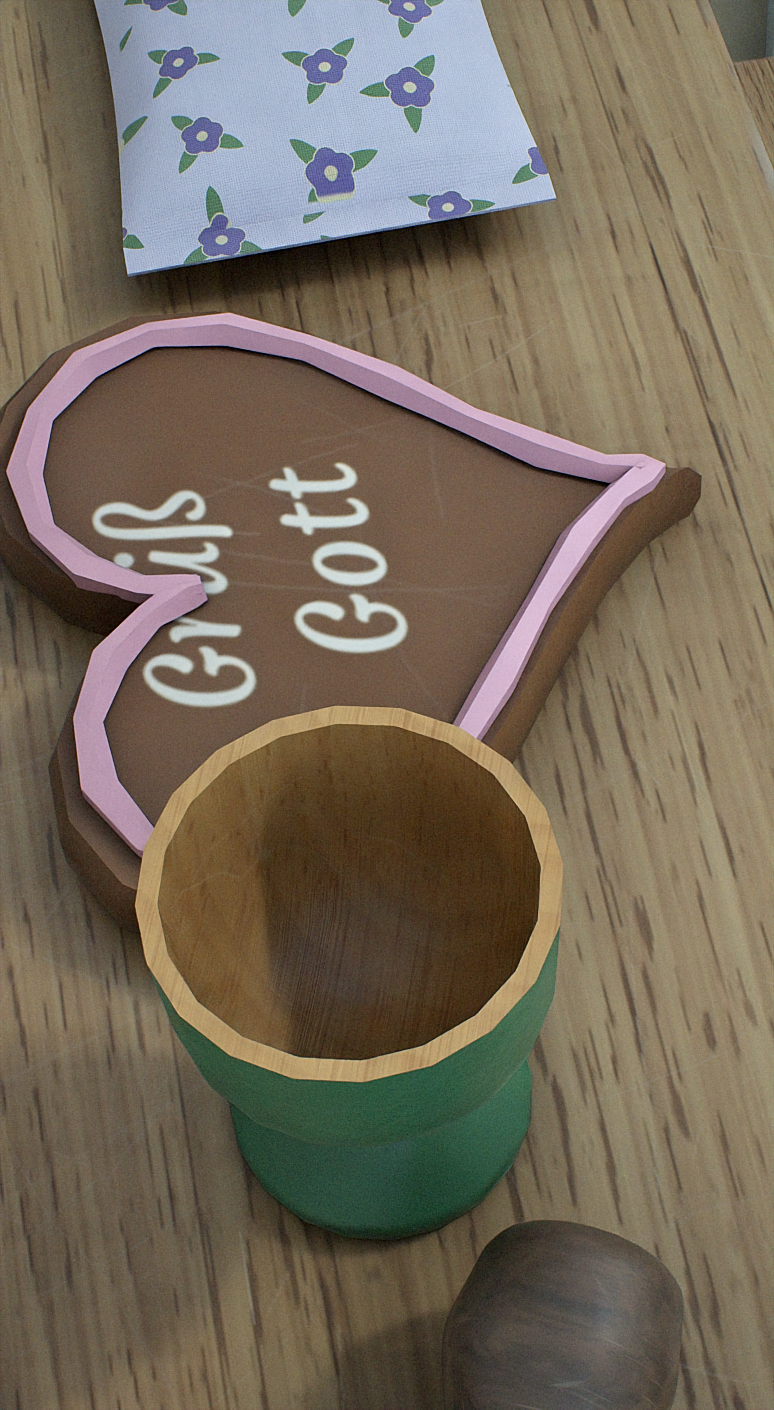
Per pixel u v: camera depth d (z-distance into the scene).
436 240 0.412
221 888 0.299
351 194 0.403
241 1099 0.280
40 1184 0.324
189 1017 0.271
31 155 0.430
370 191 0.403
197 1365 0.309
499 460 0.370
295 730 0.291
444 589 0.358
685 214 0.411
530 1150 0.322
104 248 0.416
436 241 0.412
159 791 0.342
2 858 0.352
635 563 0.373
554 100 0.428
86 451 0.376
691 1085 0.325
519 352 0.397
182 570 0.363
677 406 0.389
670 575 0.371
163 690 0.351
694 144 0.420
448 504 0.366
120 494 0.371
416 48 0.411
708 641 0.364
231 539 0.365
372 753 0.295
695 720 0.357
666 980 0.334
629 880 0.343
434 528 0.364
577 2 0.442
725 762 0.352
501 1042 0.274
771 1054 0.327
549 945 0.273
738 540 0.374
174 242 0.402
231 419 0.378
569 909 0.341
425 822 0.302
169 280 0.411
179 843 0.286
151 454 0.375
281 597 0.359
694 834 0.346
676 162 0.418
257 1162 0.318
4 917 0.346
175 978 0.274
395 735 0.292
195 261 0.399
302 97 0.406
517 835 0.287
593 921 0.340
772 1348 0.305
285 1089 0.271
